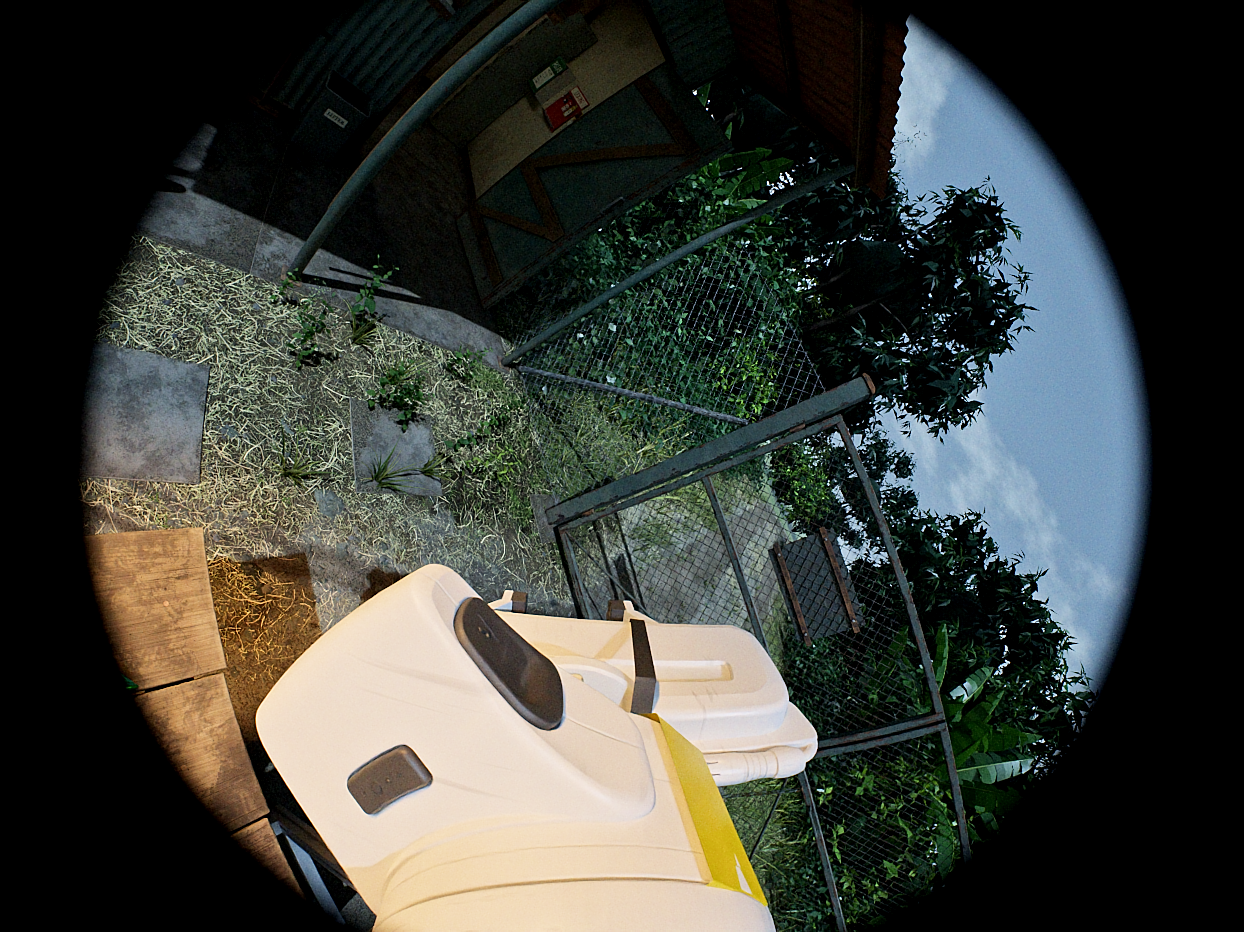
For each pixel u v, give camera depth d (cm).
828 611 164.2
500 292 256.4
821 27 118.2
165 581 31.2
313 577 109.6
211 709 30.2
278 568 100.4
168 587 31.3
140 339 77.5
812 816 147.8
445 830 5.5
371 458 147.0
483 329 257.0
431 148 280.4
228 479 95.0
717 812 7.0
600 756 6.6
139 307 78.0
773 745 12.4
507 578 191.1
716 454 195.0
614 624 18.7
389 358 174.6
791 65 156.0
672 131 196.4
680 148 195.8
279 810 65.8
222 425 97.5
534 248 242.9
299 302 127.4
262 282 122.1
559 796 5.6
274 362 120.3
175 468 80.7
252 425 107.0
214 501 89.2
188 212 95.4
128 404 71.6
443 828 5.5
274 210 132.2
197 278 97.5
